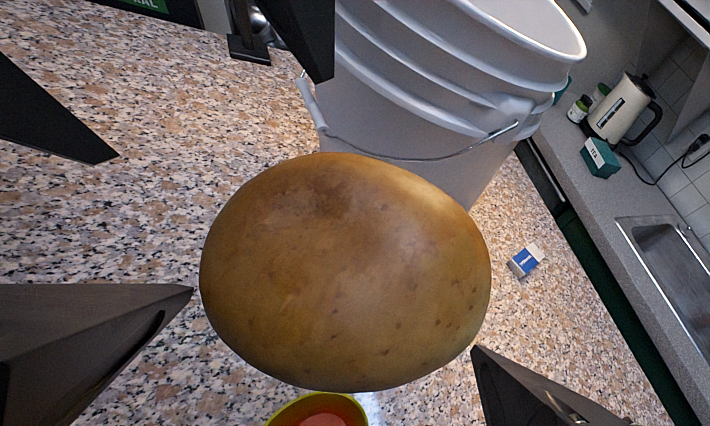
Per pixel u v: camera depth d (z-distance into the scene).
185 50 0.473
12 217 0.282
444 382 0.406
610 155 0.880
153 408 0.265
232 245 0.070
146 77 0.418
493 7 0.409
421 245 0.079
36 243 0.281
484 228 0.610
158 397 0.270
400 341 0.075
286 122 0.499
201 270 0.072
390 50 0.226
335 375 0.071
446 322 0.084
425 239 0.080
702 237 1.043
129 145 0.363
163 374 0.279
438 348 0.083
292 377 0.072
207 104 0.444
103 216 0.316
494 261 0.575
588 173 0.870
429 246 0.080
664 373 0.692
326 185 0.076
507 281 0.565
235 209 0.073
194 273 0.330
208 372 0.295
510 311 0.530
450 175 0.347
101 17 0.431
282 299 0.066
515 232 0.654
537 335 0.533
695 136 1.022
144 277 0.307
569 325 0.588
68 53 0.383
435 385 0.398
